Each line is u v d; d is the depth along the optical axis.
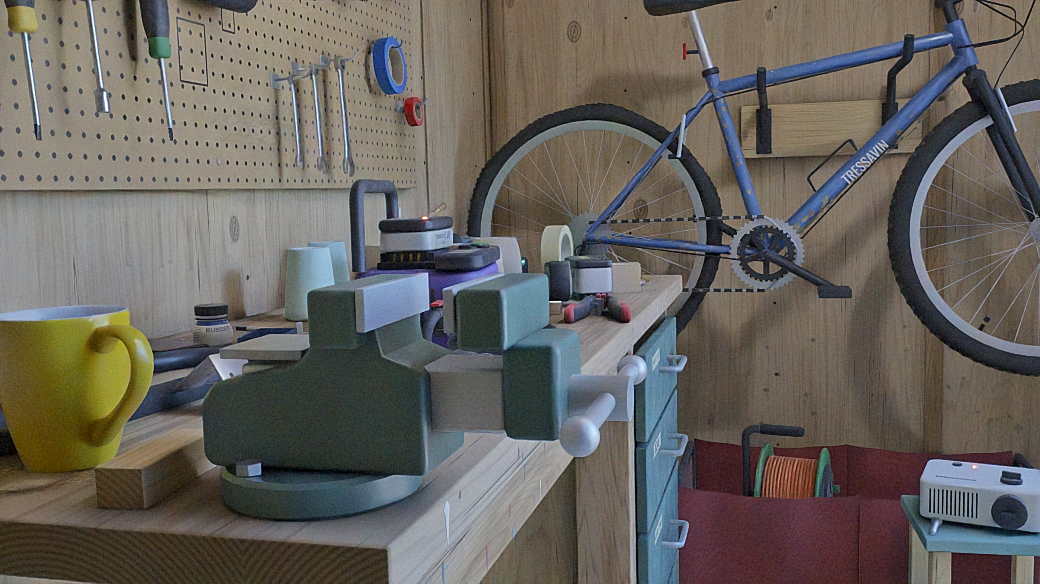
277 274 1.624
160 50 1.195
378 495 0.560
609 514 1.536
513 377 0.533
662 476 1.759
